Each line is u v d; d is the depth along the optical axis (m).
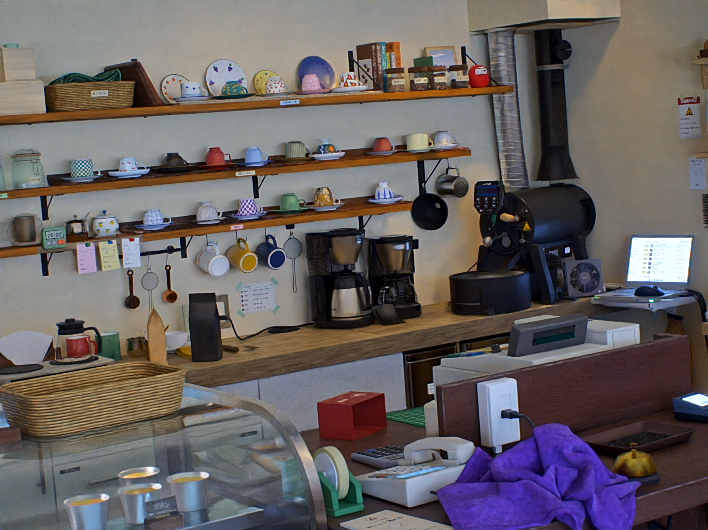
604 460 2.570
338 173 5.078
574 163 5.516
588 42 5.371
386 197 5.053
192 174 4.581
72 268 4.512
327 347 4.482
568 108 5.507
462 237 5.412
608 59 5.293
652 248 5.140
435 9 5.298
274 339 4.723
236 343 4.697
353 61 5.093
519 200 5.076
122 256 4.554
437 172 5.332
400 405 4.679
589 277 5.169
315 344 4.538
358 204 5.088
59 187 4.314
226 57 4.801
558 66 5.386
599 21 5.309
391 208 5.027
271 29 4.897
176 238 4.718
